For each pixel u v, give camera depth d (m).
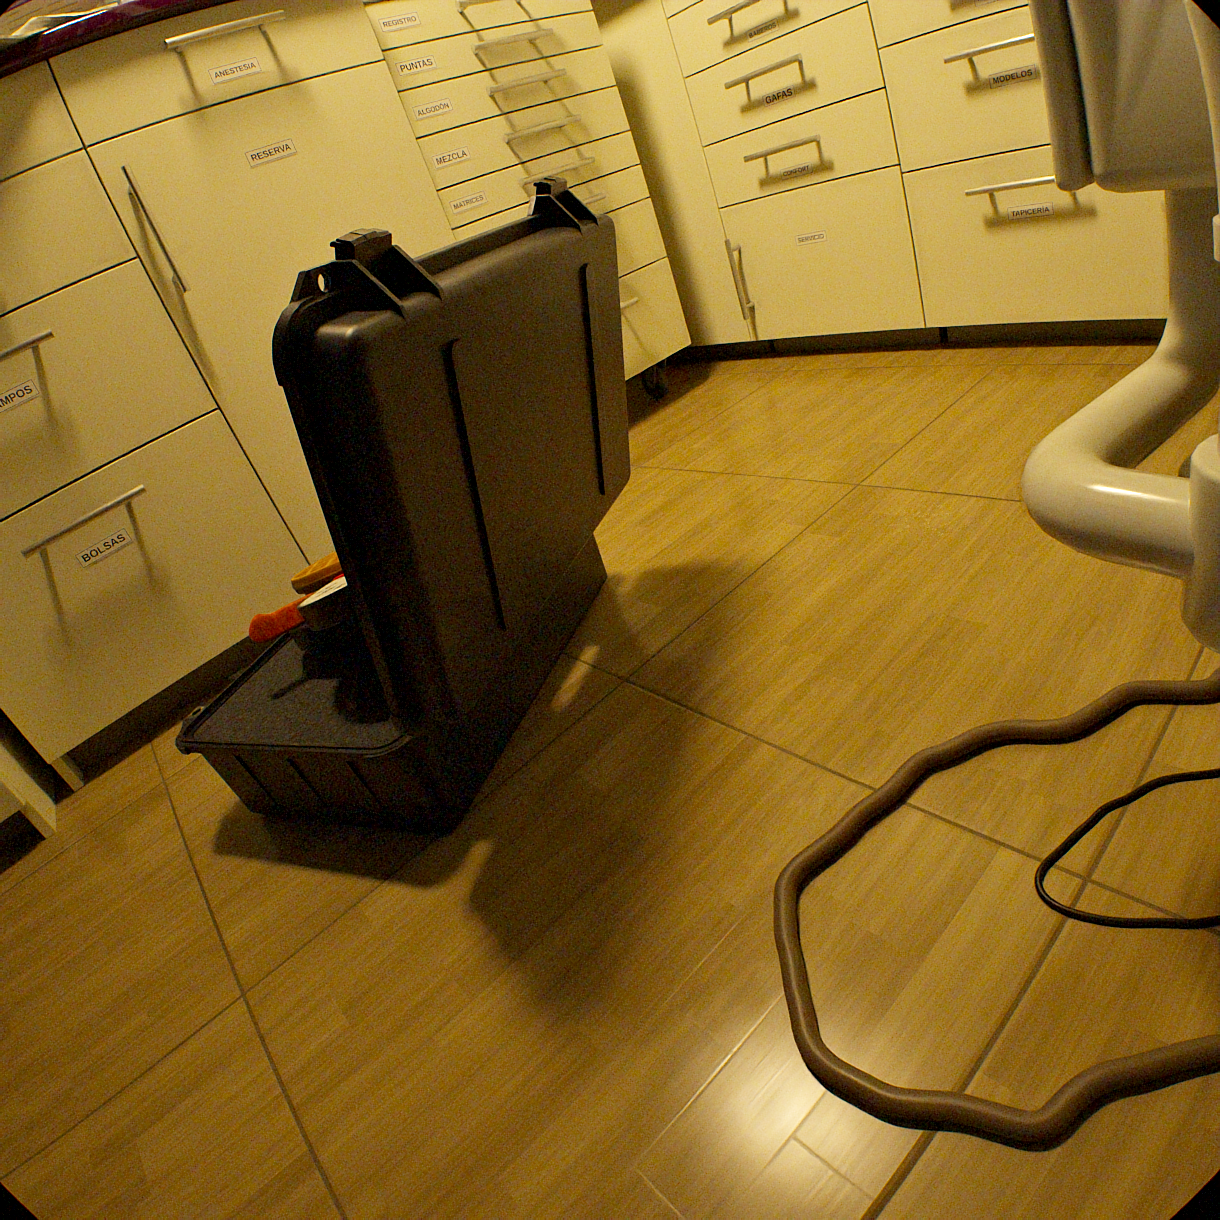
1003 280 1.129
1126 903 0.395
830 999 0.414
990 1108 0.323
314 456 0.405
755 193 1.379
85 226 0.821
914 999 0.397
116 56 0.789
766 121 1.272
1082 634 0.592
